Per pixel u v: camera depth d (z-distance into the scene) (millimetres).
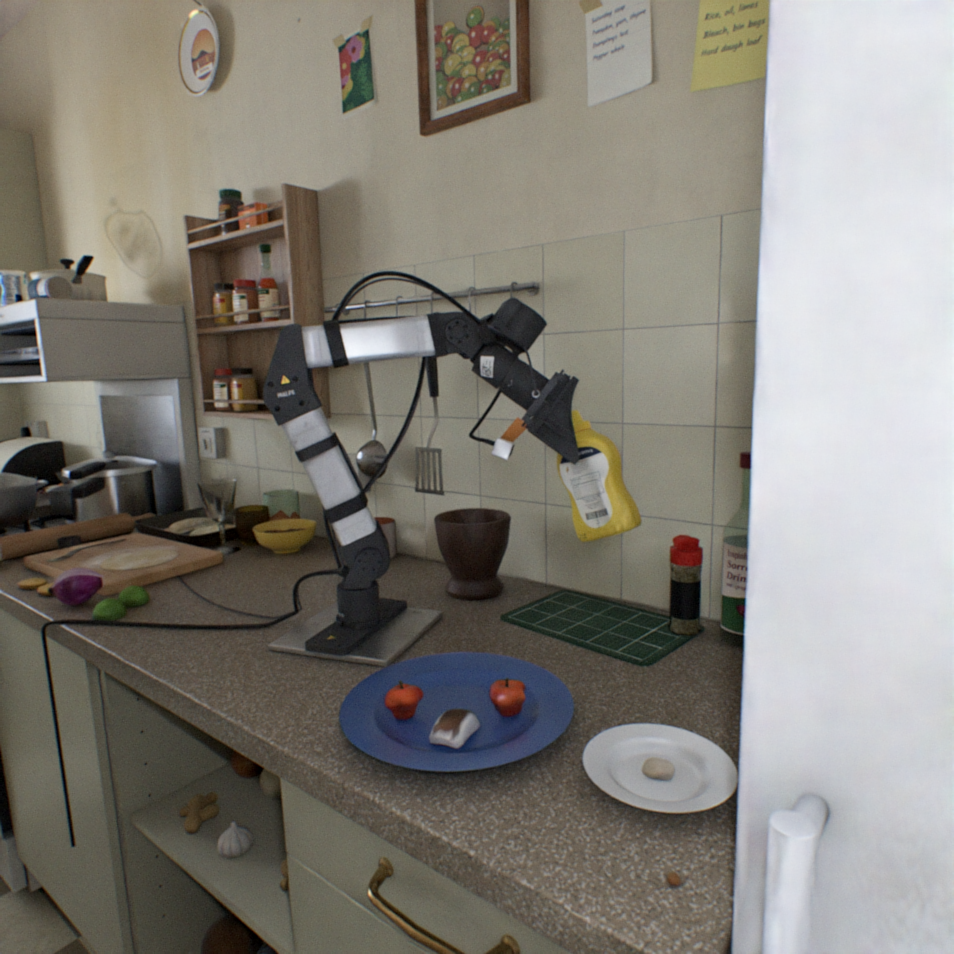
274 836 1142
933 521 323
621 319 1054
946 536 321
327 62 1386
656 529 1069
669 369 1017
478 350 983
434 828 581
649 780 628
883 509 336
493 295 1202
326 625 1025
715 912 484
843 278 332
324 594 1196
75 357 1654
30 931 1592
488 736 711
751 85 895
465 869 557
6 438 2763
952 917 343
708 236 953
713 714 754
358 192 1385
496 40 1124
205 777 1314
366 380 1377
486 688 817
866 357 331
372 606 990
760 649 385
